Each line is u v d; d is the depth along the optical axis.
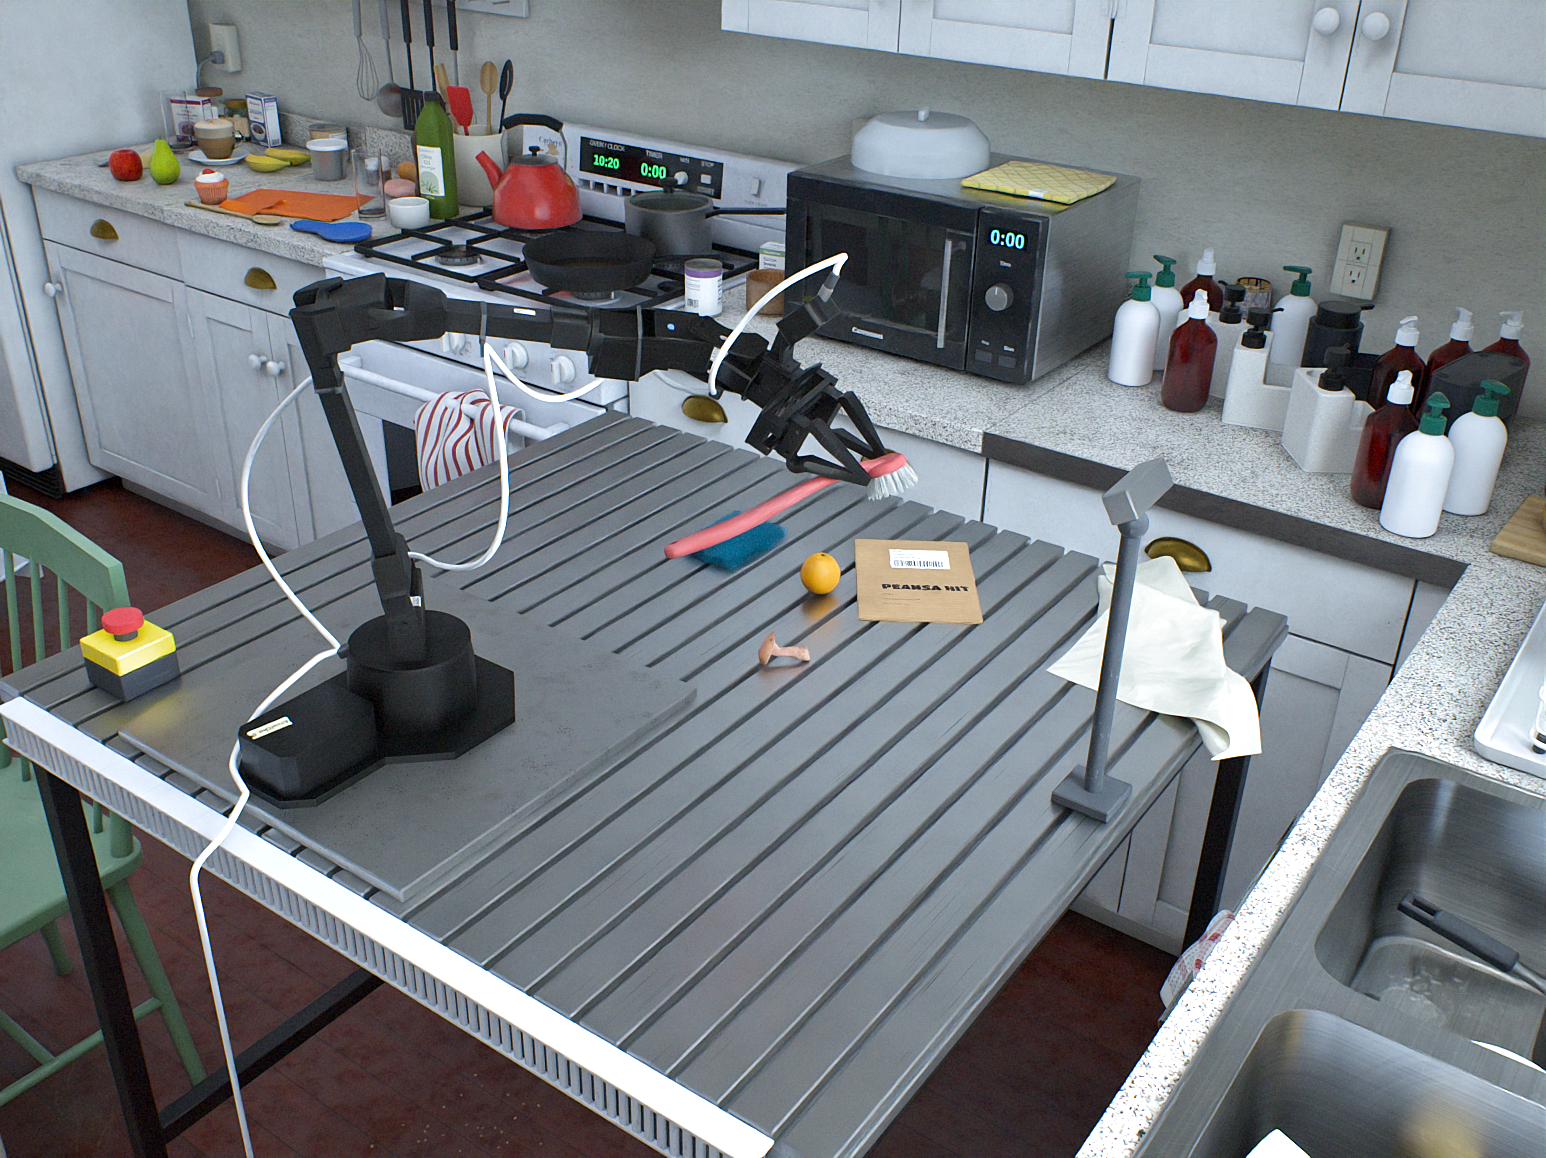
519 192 3.123
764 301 1.372
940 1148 2.211
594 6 3.208
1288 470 2.191
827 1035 1.171
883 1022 1.202
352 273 2.985
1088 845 1.391
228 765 1.446
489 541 1.917
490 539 1.922
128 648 1.559
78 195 3.545
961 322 2.460
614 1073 1.135
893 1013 1.211
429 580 1.790
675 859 1.359
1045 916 1.320
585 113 3.336
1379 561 2.003
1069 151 2.698
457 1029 2.398
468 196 3.410
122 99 3.862
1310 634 2.127
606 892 1.316
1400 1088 1.193
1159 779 1.508
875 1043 1.165
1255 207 2.540
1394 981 1.526
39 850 2.073
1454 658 1.719
